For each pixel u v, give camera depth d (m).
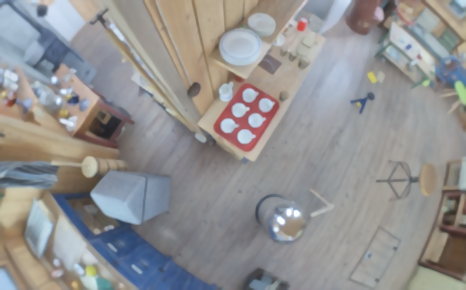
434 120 2.031
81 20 2.377
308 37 1.359
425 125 2.013
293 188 1.872
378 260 1.615
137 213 1.164
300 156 1.948
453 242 1.303
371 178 1.869
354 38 2.342
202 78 0.909
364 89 2.134
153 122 2.051
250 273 1.666
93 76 2.215
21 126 0.717
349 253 1.672
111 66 2.254
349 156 1.937
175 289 1.225
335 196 1.838
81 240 0.995
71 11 2.077
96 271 0.924
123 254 1.238
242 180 1.900
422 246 1.585
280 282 1.601
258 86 1.286
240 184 1.891
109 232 1.367
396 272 1.536
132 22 0.361
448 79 2.149
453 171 1.706
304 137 1.994
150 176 1.495
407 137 1.975
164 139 2.005
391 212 1.756
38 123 0.900
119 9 0.306
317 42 1.363
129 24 0.357
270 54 1.350
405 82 2.179
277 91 1.277
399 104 2.089
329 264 1.655
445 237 1.322
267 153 1.960
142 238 1.672
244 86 1.271
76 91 1.337
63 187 1.320
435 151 1.912
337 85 2.143
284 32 1.390
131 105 2.106
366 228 1.732
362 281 1.561
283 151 1.963
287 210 1.244
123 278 0.956
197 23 0.598
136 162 1.948
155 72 0.599
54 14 1.818
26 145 0.804
